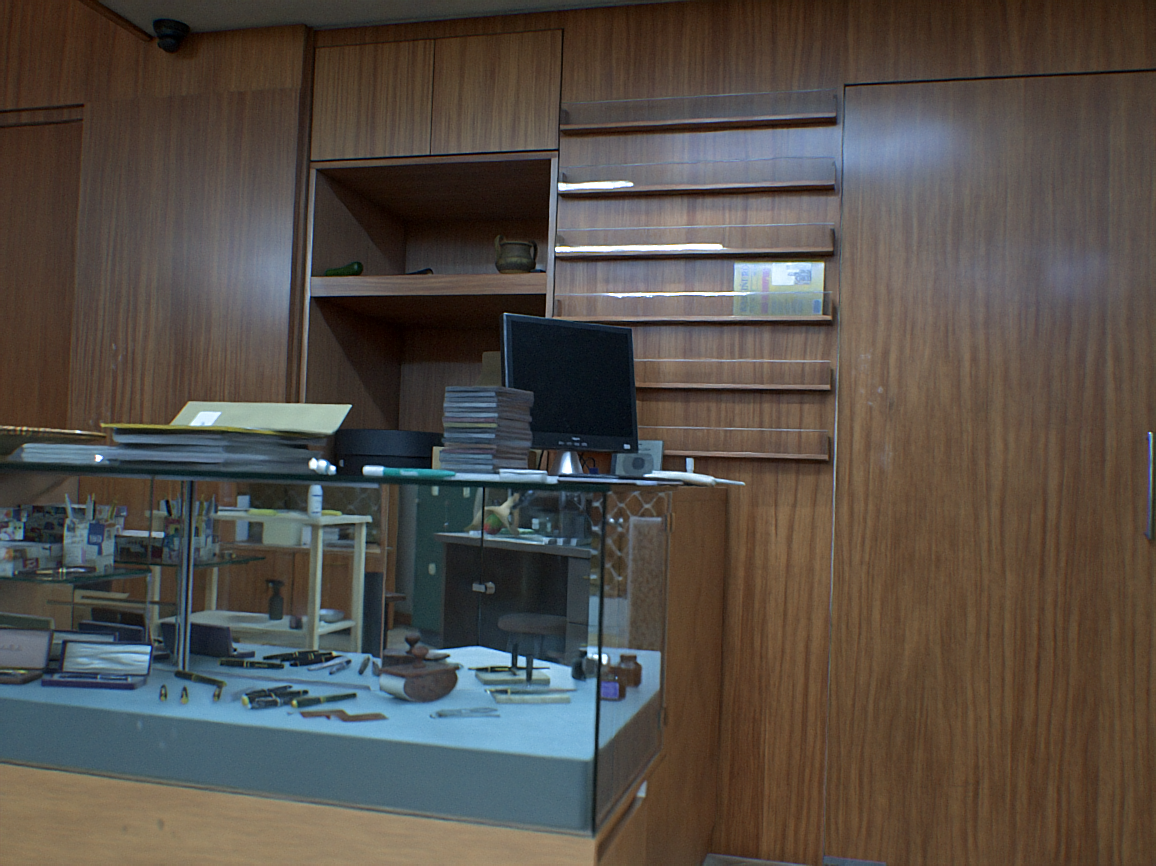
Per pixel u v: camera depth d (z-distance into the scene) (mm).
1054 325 2780
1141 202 2740
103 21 3507
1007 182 2824
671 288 3037
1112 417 2736
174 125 3411
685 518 2263
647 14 3089
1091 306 2760
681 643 2255
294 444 1971
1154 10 2747
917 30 2894
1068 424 2762
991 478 2803
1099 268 2759
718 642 2880
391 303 3410
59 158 3567
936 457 2840
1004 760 2765
